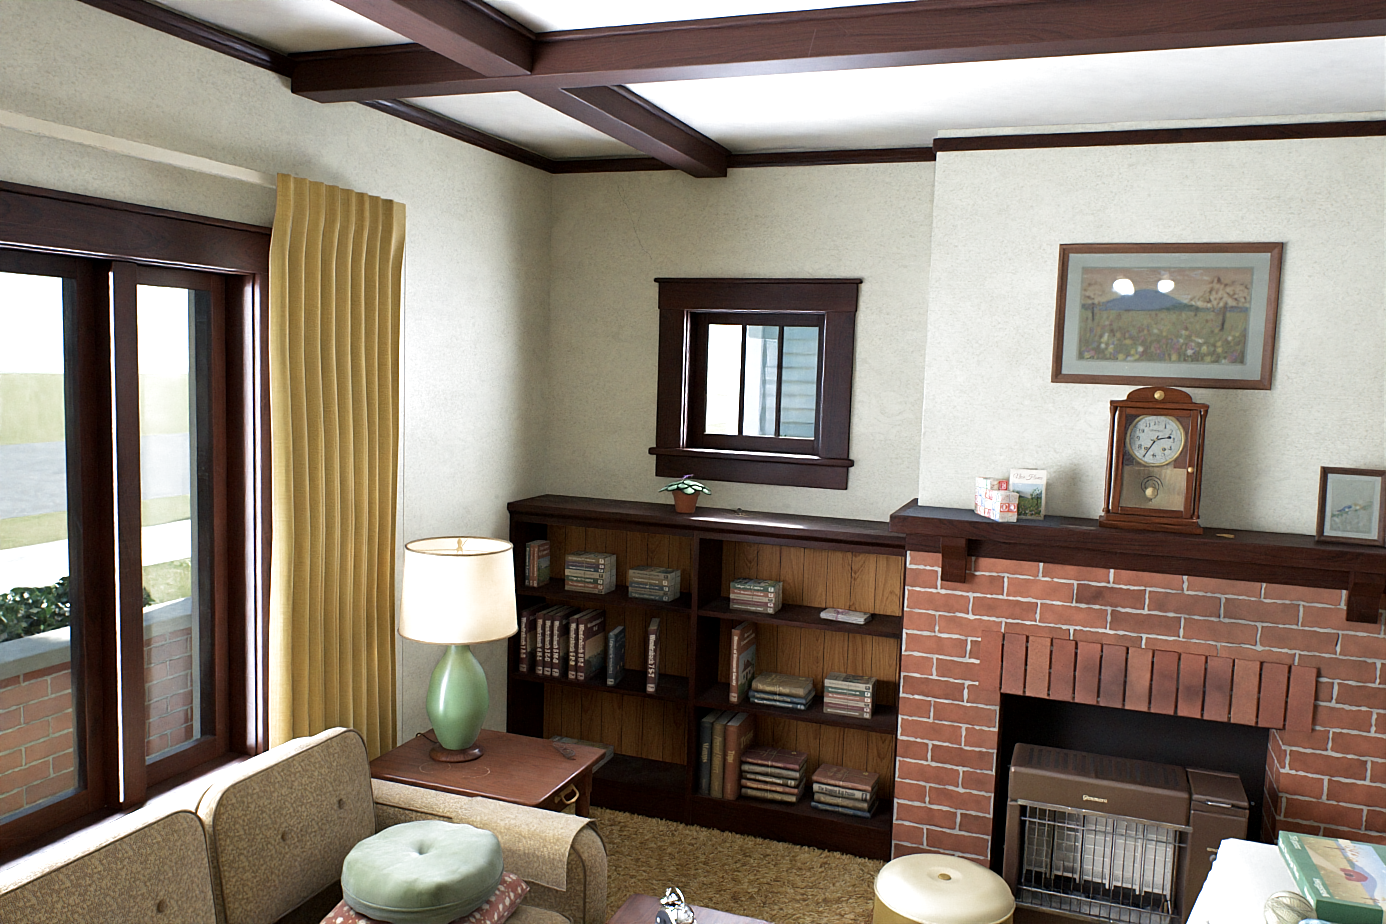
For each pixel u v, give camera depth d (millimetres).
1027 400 3683
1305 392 3390
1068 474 3656
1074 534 3389
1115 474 3431
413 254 3623
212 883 2342
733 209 4230
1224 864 2395
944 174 3719
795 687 4040
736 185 4218
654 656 4174
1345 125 3283
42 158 2343
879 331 4069
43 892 1974
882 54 2471
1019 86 3116
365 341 3222
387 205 3243
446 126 3727
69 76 2391
